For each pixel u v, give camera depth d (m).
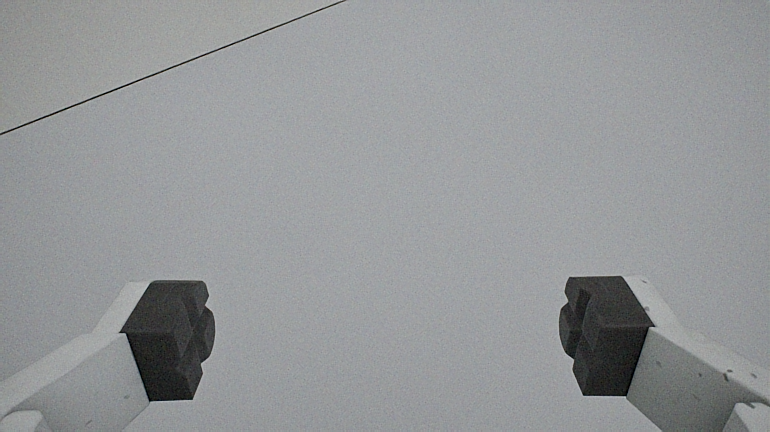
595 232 0.350
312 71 0.466
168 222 0.364
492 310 0.316
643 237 0.346
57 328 0.316
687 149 0.395
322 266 0.339
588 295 0.098
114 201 0.378
